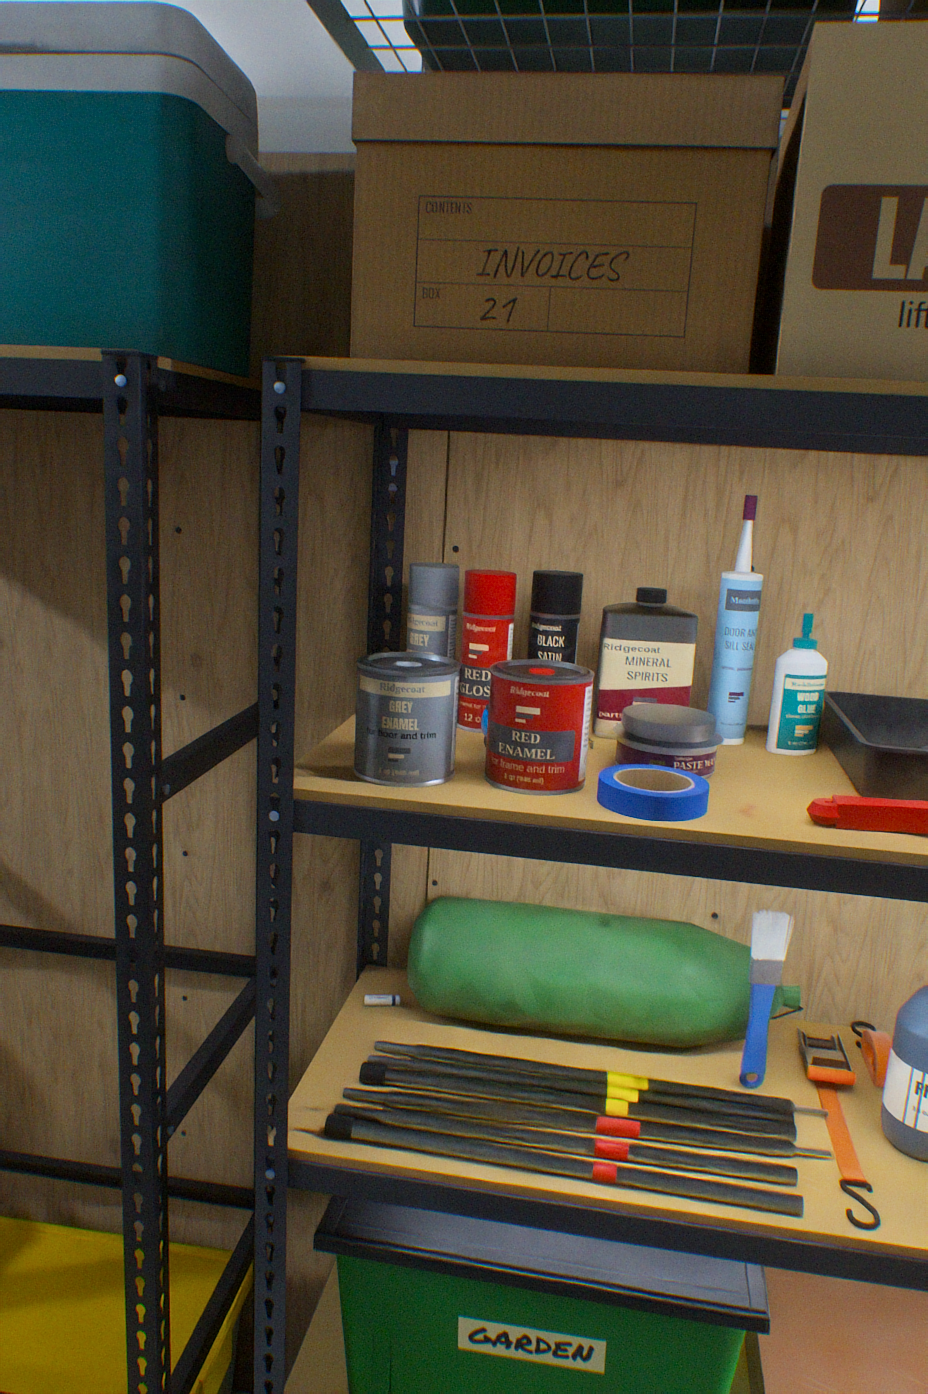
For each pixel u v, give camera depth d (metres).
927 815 0.994
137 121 1.021
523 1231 1.201
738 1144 1.167
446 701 1.066
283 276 1.402
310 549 1.475
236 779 1.570
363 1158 1.127
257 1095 1.120
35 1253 1.670
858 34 0.878
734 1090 1.291
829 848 0.967
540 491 1.405
